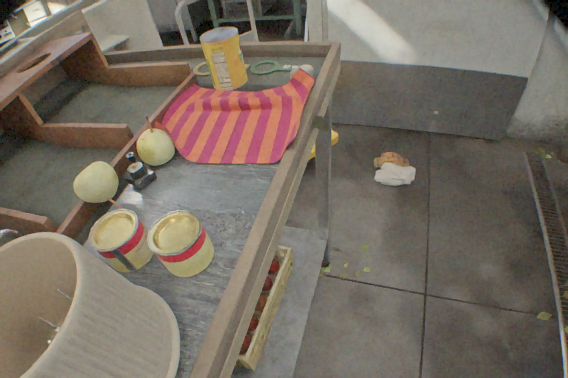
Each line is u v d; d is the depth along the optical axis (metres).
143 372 0.245
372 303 1.251
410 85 1.626
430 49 1.443
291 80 0.588
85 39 0.602
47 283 0.278
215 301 0.346
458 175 1.602
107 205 0.468
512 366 1.033
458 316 1.172
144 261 0.381
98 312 0.205
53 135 0.571
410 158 1.717
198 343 0.319
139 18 2.008
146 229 0.389
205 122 0.558
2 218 0.433
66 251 0.246
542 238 1.318
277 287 0.986
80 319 0.187
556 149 1.640
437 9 1.286
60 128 0.547
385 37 1.465
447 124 1.739
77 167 0.542
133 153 0.469
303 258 1.165
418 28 1.382
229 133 0.528
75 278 0.290
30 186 0.531
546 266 1.236
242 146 0.502
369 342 1.161
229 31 0.571
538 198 1.444
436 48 1.430
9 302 0.252
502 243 1.332
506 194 1.490
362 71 1.644
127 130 0.508
